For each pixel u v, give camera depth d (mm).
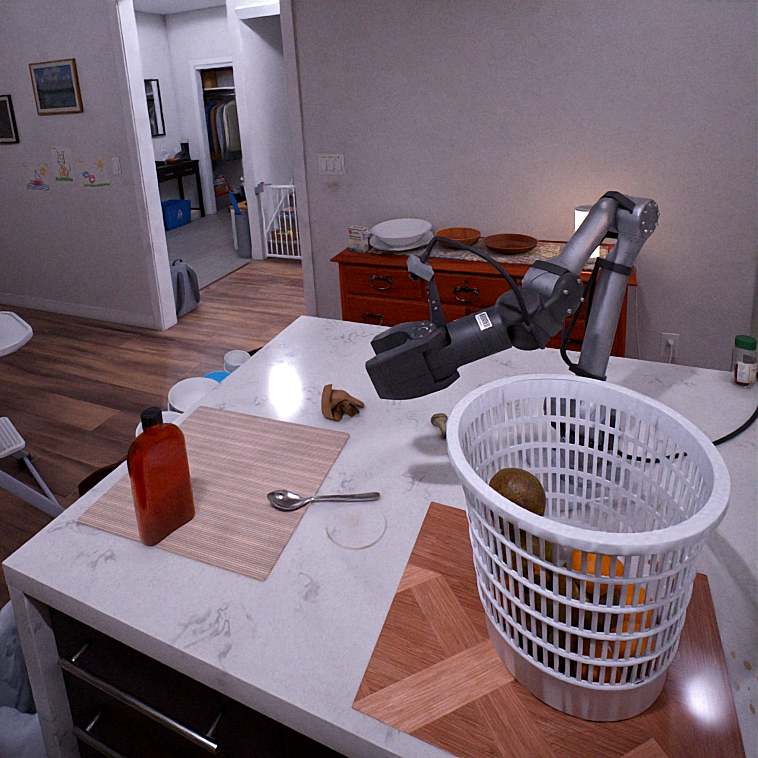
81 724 923
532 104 2543
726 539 808
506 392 763
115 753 814
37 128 4026
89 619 780
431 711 611
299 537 865
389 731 597
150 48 7083
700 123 2281
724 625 685
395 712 613
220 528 889
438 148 2778
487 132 2658
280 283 4709
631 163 2422
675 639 574
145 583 801
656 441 686
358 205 3042
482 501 564
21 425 2854
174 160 7008
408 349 783
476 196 2749
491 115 2632
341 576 791
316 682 651
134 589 793
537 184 2611
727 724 580
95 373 3353
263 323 3913
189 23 7160
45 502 2100
